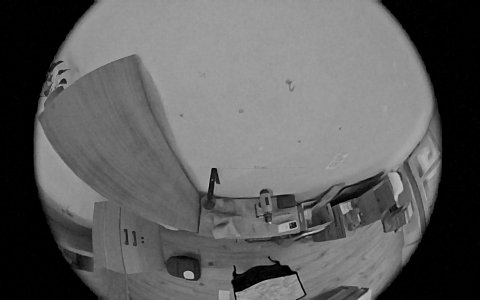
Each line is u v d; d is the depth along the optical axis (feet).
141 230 2.617
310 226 3.357
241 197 2.832
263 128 1.225
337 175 2.166
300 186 2.428
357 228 1.929
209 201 2.681
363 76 0.584
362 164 1.884
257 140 1.357
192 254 3.280
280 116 1.104
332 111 0.991
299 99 0.947
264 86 0.886
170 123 1.164
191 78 0.823
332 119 1.068
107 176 0.449
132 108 0.690
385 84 0.487
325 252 2.928
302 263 2.841
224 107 1.047
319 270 2.338
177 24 0.452
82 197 1.487
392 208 2.595
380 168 2.317
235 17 0.463
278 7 0.366
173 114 1.081
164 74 0.760
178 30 0.495
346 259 2.189
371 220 1.599
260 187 2.354
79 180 1.528
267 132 1.264
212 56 0.698
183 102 0.989
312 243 3.431
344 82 0.718
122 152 0.619
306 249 3.289
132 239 1.929
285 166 1.767
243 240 3.879
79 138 0.221
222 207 2.611
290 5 0.330
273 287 1.170
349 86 0.730
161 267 2.286
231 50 0.668
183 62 0.709
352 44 0.398
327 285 1.521
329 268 2.226
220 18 0.466
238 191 2.516
